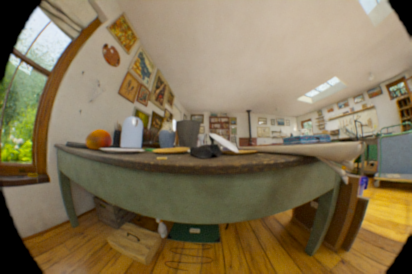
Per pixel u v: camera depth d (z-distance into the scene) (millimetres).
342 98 2063
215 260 345
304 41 919
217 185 238
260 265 265
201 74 2258
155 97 1933
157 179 232
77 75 316
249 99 3617
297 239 365
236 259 343
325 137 337
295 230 460
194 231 607
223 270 268
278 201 236
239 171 224
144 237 387
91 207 425
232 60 1781
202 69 2075
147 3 463
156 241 392
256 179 243
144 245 322
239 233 587
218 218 225
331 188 244
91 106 569
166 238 484
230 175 243
